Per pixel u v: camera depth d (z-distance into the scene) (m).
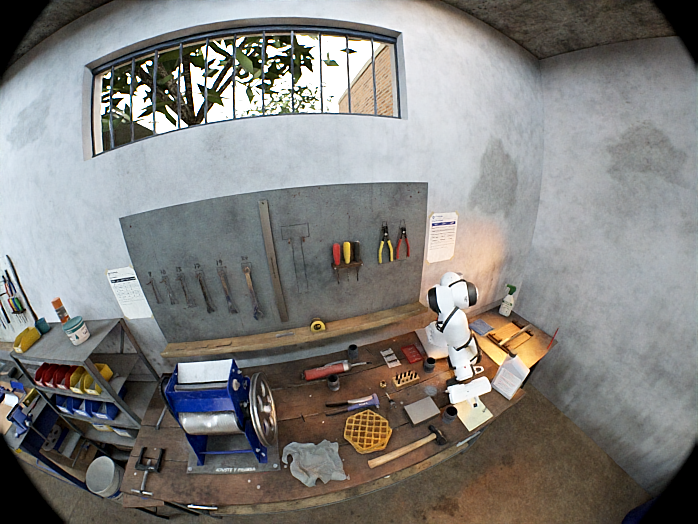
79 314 0.642
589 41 0.492
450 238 1.197
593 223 0.967
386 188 0.948
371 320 1.103
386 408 0.841
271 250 0.878
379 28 0.697
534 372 1.487
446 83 0.868
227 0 0.455
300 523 0.703
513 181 1.225
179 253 0.761
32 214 0.384
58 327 0.533
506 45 0.853
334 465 0.577
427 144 0.960
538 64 0.964
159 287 0.769
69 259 0.558
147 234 0.685
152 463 0.430
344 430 0.745
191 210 0.726
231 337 0.964
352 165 0.897
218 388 0.610
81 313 0.647
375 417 0.748
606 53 0.457
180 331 0.866
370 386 0.969
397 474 0.922
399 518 0.729
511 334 1.262
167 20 0.400
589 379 0.937
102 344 0.740
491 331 1.347
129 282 0.730
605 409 0.729
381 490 0.930
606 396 0.756
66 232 0.521
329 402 0.861
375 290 1.120
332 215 0.918
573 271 1.163
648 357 0.517
